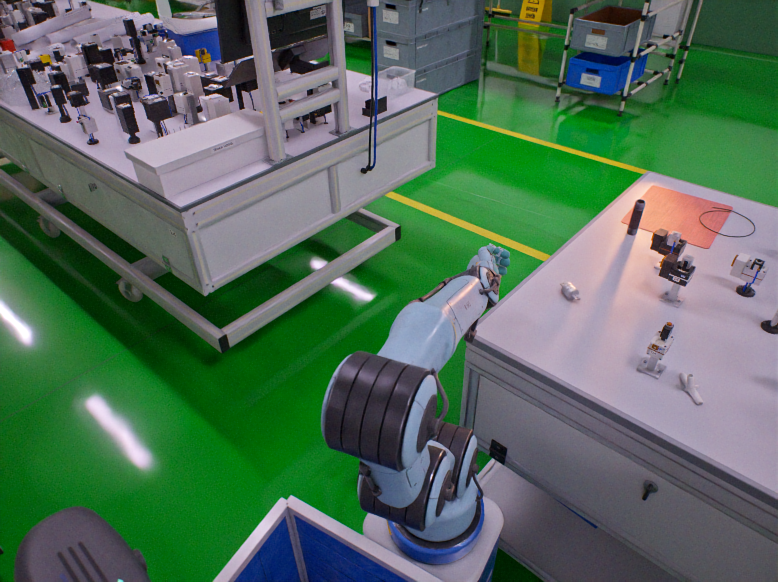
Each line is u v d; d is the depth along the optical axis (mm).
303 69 1967
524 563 1568
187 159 1714
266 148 1928
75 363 2451
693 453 997
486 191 3587
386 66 4695
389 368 589
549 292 1360
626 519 1202
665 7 4294
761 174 3693
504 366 1236
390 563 1055
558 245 3091
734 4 5690
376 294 2786
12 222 3404
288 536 1206
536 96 4910
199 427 2165
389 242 2841
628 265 1440
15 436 2149
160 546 1797
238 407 2239
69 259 3080
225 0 1662
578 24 4316
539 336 1240
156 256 2013
